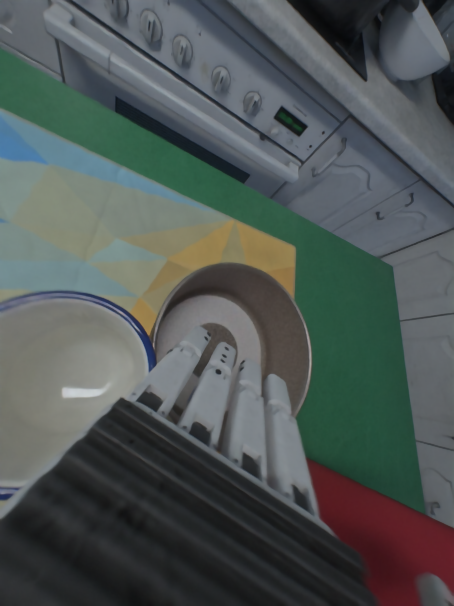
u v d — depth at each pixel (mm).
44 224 212
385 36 504
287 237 366
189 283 204
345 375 350
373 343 403
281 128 547
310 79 455
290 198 744
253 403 106
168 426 61
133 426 53
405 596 114
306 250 381
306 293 355
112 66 436
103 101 543
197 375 241
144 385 78
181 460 52
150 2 390
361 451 327
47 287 201
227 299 282
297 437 102
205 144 608
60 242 214
